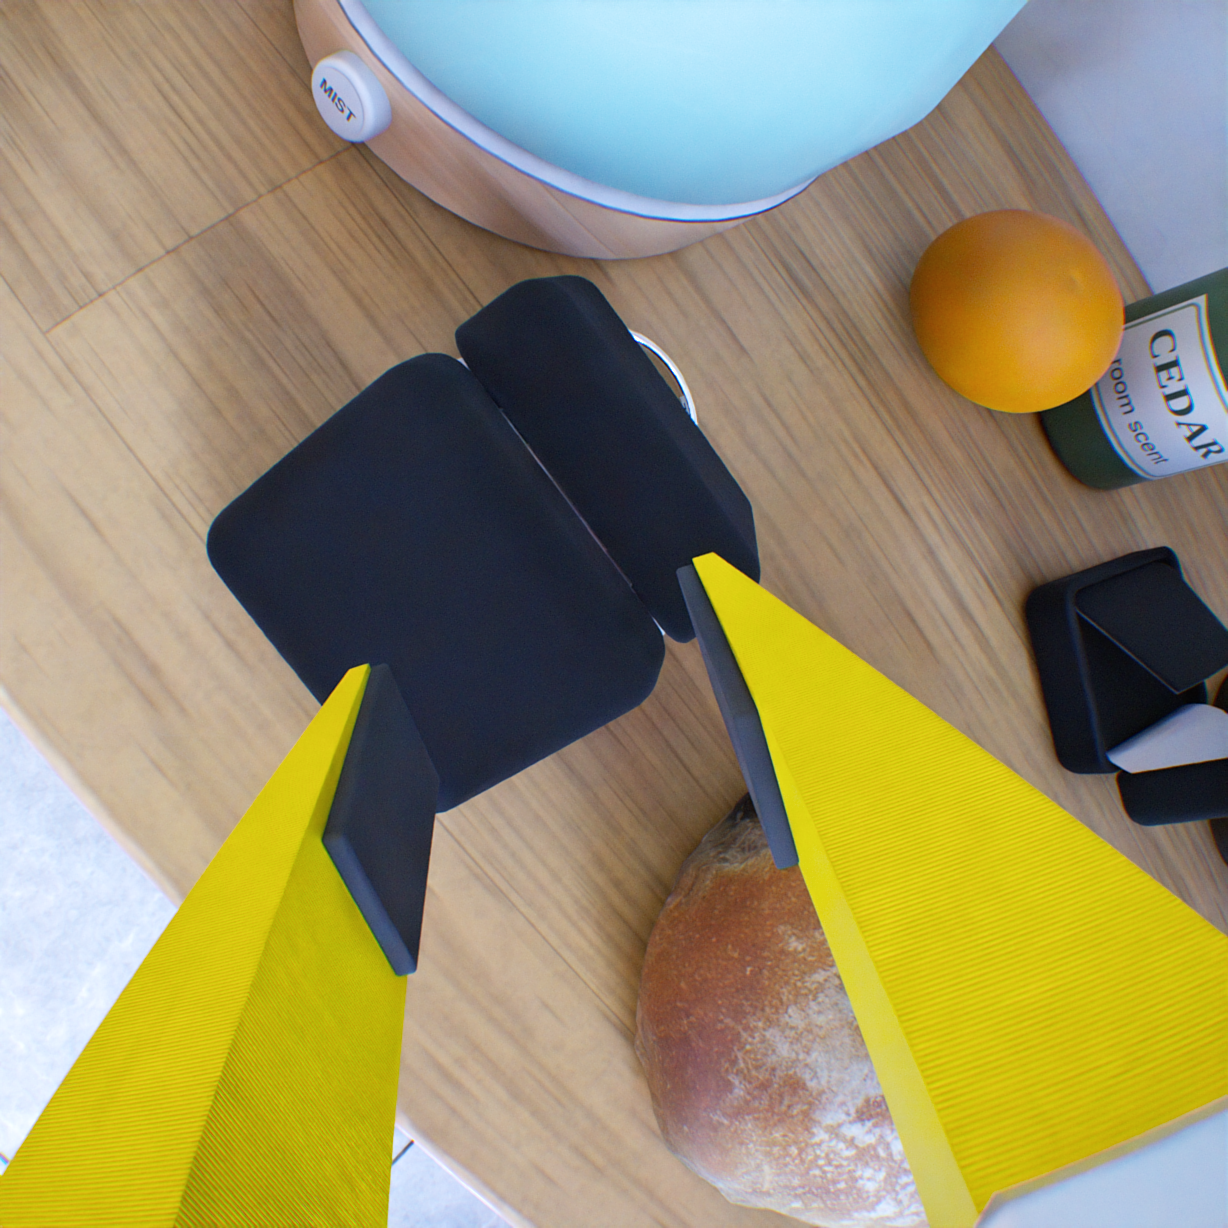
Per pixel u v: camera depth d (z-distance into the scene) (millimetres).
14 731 688
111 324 160
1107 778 263
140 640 157
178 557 161
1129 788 230
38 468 152
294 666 157
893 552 234
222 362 168
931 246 225
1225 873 291
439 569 144
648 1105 187
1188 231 291
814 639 80
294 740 167
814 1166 151
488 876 179
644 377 165
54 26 159
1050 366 211
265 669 166
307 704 168
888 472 236
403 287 186
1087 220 298
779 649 81
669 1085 168
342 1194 62
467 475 138
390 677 109
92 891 699
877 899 51
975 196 270
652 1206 185
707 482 157
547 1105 178
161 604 159
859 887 52
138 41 166
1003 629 249
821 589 222
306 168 179
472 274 193
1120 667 252
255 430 170
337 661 154
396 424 137
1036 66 290
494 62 144
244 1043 58
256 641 166
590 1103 182
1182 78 257
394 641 150
